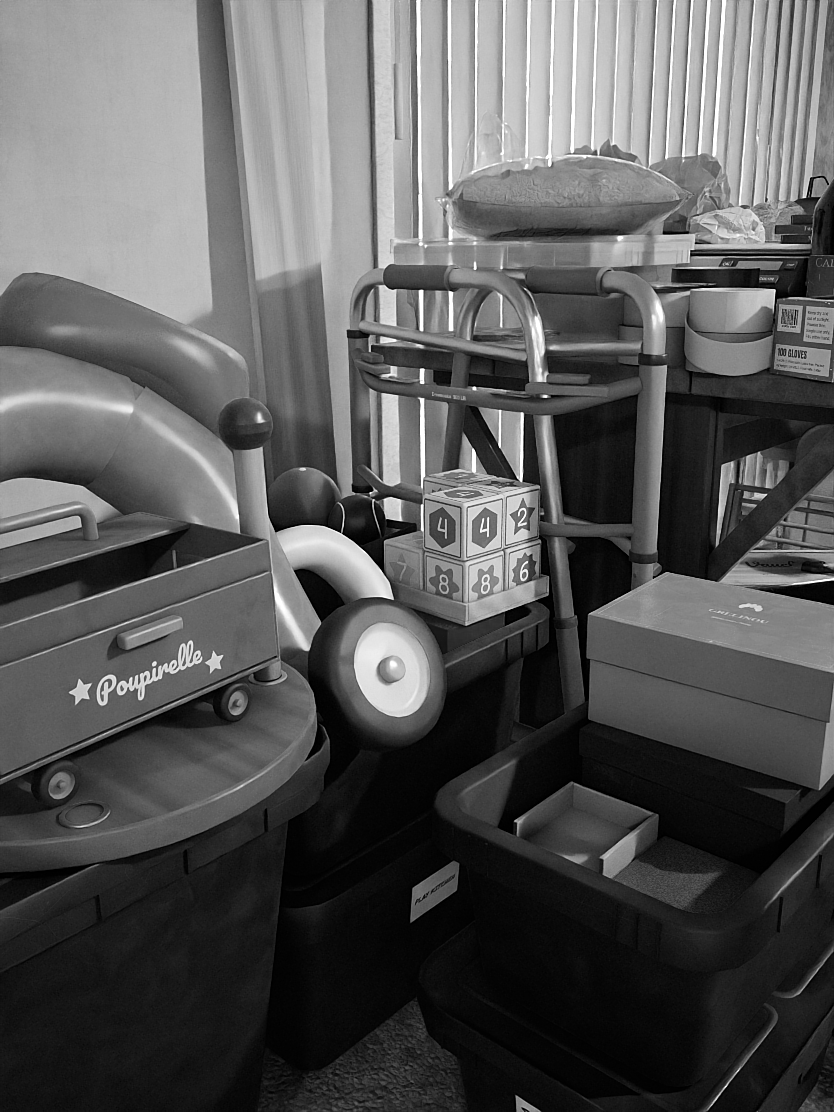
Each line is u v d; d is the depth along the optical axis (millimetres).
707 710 990
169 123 1527
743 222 1634
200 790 733
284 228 1629
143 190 1516
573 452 1531
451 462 1531
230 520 1074
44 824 698
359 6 1751
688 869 957
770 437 1871
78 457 1018
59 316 1015
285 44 1585
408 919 1206
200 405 1085
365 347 1559
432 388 1376
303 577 1351
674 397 1402
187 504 1062
